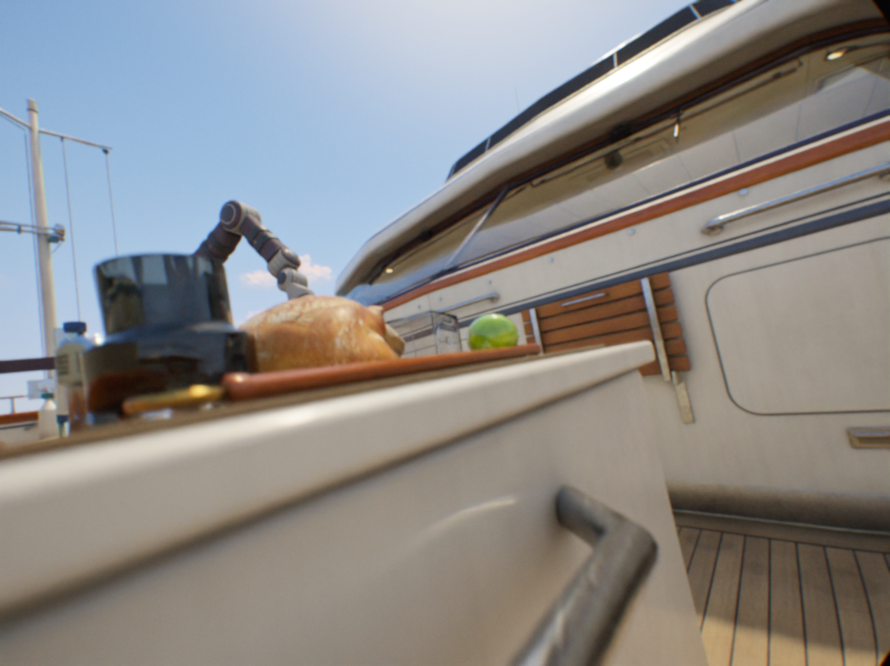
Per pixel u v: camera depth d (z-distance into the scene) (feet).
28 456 0.333
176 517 0.282
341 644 0.400
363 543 0.440
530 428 0.759
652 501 1.225
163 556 0.316
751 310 3.668
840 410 3.312
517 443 0.714
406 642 0.457
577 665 0.370
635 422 1.253
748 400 3.712
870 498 3.228
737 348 3.750
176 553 0.321
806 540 3.309
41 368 2.118
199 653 0.314
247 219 2.286
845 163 3.248
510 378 0.656
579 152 8.504
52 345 10.397
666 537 1.257
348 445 0.399
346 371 0.787
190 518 0.289
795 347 3.477
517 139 9.092
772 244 3.563
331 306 1.132
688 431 4.071
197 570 0.324
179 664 0.304
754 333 3.660
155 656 0.295
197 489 0.295
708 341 3.920
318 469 0.369
